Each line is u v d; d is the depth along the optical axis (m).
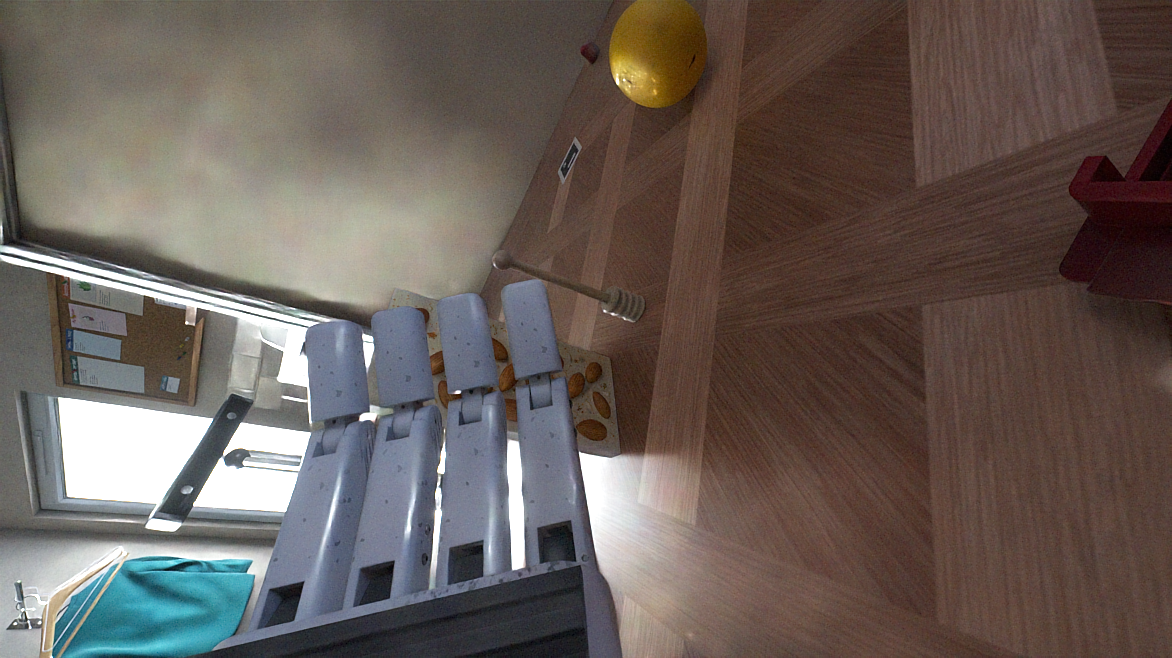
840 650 0.130
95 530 2.032
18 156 0.571
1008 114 0.133
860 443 0.142
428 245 0.771
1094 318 0.104
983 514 0.111
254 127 0.612
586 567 0.078
